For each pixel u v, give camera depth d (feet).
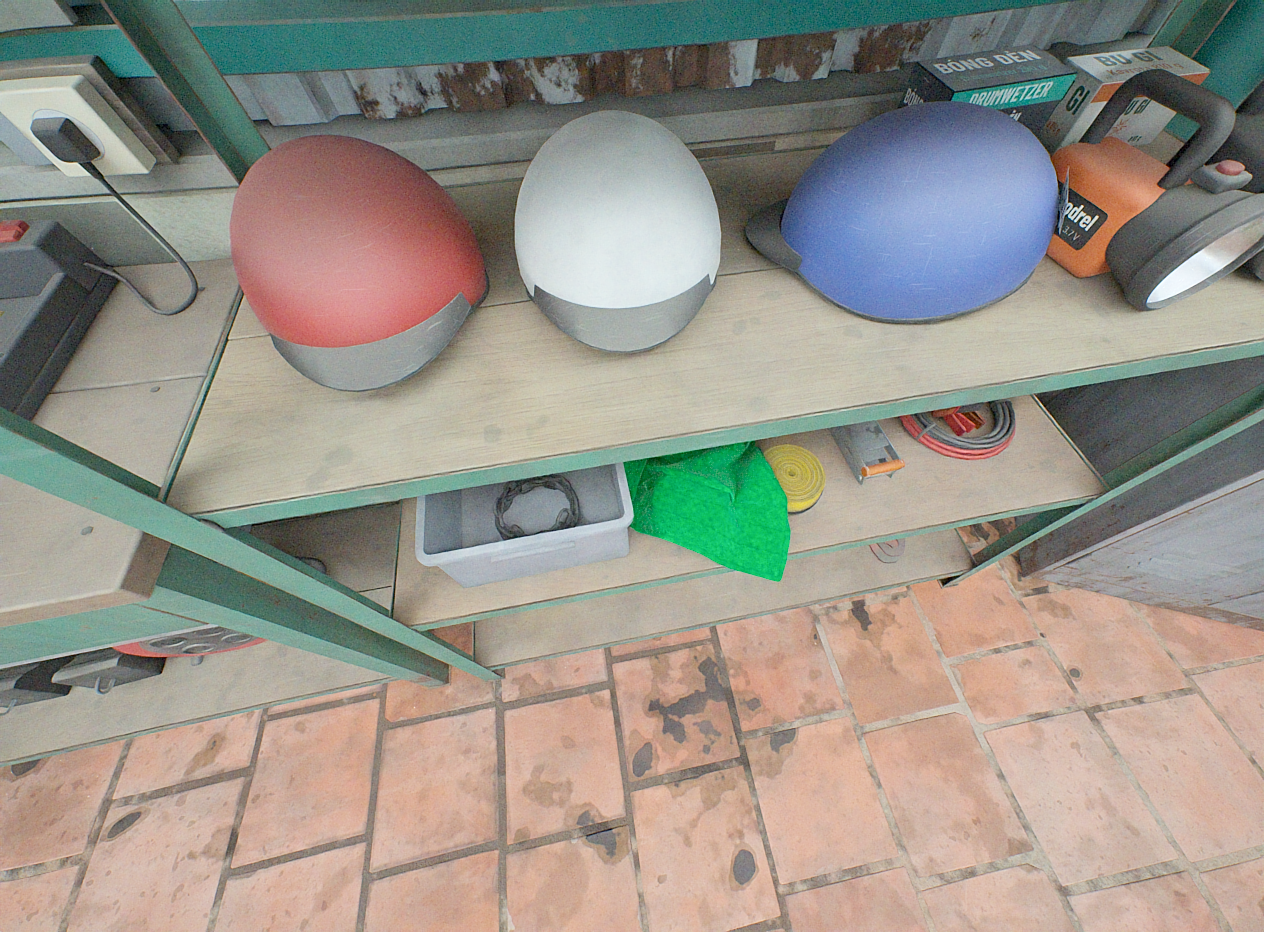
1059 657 3.914
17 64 1.738
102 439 1.706
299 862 3.280
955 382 1.517
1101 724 3.673
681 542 2.492
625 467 2.730
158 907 3.187
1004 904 3.146
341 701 3.787
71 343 1.911
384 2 1.889
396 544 2.644
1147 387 3.450
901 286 1.516
